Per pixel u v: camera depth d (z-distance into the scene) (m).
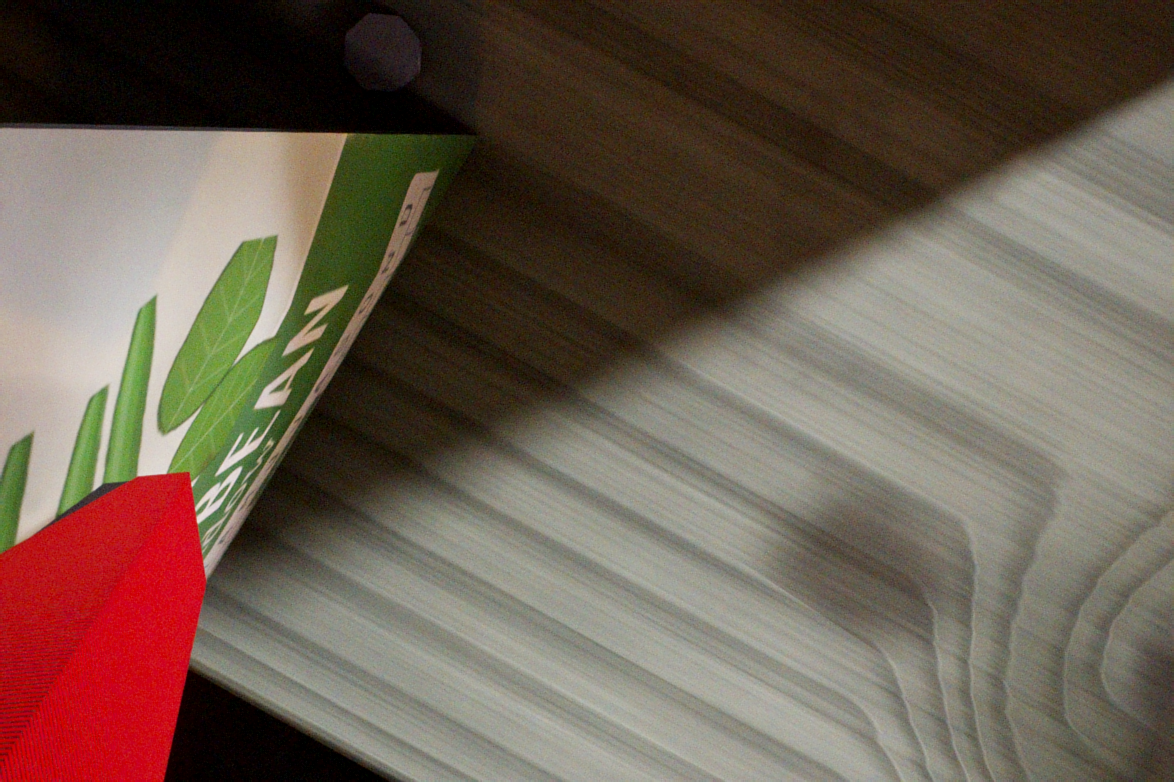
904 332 0.147
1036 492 0.148
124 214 0.071
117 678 0.050
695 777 0.157
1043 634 0.150
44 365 0.070
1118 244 0.143
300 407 0.132
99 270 0.071
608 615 0.155
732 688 0.155
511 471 0.154
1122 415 0.145
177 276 0.081
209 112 0.151
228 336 0.094
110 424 0.082
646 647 0.155
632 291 0.149
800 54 0.143
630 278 0.149
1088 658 0.150
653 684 0.156
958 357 0.146
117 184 0.069
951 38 0.142
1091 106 0.141
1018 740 0.152
